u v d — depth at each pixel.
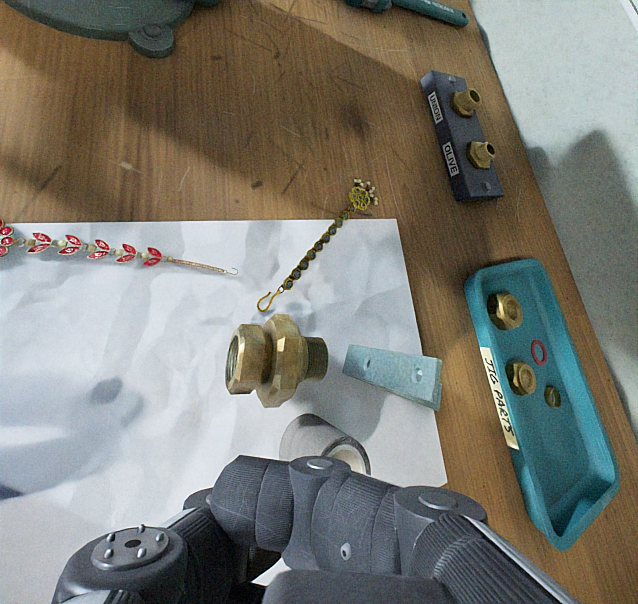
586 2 0.426
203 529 0.093
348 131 0.331
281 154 0.284
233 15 0.314
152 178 0.228
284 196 0.271
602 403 0.367
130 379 0.183
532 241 0.414
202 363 0.202
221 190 0.248
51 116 0.212
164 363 0.193
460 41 0.512
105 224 0.204
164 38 0.259
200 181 0.243
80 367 0.175
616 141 0.396
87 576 0.068
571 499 0.291
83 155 0.213
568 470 0.305
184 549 0.079
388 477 0.229
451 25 0.517
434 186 0.363
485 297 0.334
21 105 0.207
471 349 0.307
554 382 0.337
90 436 0.168
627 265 0.385
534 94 0.483
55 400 0.167
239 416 0.201
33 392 0.164
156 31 0.253
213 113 0.268
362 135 0.339
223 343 0.211
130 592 0.066
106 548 0.076
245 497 0.099
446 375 0.284
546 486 0.287
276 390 0.178
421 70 0.433
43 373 0.168
